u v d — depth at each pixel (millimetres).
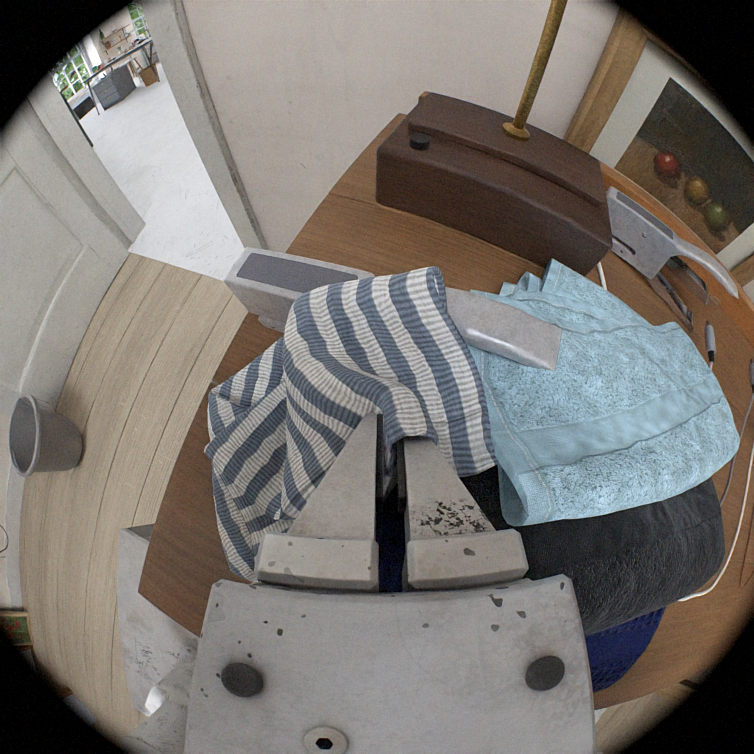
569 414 115
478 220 198
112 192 838
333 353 126
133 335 971
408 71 225
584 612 79
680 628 120
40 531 722
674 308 203
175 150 1311
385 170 187
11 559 577
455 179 173
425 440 91
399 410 94
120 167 1326
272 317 172
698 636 108
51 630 547
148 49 2174
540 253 198
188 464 170
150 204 1171
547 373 123
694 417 107
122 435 870
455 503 71
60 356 855
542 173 165
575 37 105
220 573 153
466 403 115
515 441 102
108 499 804
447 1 122
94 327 984
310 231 216
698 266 203
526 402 117
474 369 115
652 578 78
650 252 185
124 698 507
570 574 89
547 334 109
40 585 629
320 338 127
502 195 168
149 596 143
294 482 127
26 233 491
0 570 466
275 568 55
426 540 60
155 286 1027
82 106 1953
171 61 209
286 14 162
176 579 149
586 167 180
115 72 1466
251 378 182
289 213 558
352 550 59
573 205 163
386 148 171
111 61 1259
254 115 336
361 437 93
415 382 127
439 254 211
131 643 229
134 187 1231
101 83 1457
